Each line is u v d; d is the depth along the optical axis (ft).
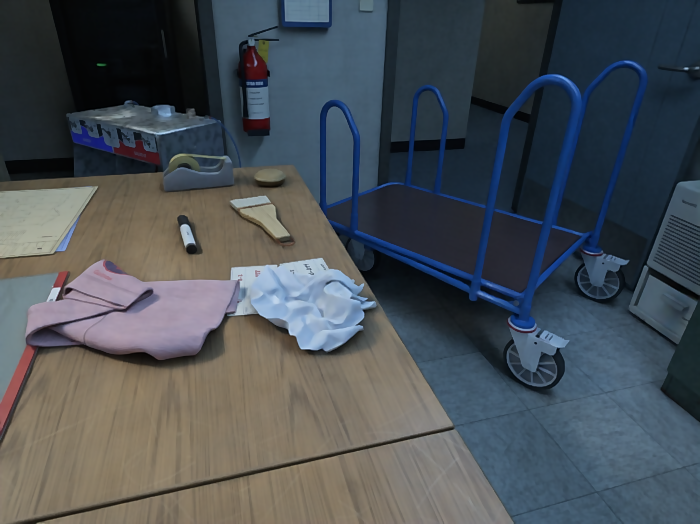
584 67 7.496
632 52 6.628
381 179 8.401
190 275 2.259
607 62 7.058
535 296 6.939
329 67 7.287
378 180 8.404
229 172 3.369
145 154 4.288
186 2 10.796
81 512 1.202
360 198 7.658
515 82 18.860
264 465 1.325
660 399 5.107
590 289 6.884
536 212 9.032
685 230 5.634
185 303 1.985
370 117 7.848
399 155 13.734
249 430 1.432
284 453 1.360
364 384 1.621
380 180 8.405
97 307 1.885
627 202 6.993
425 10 12.334
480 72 21.177
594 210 7.628
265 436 1.413
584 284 6.919
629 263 7.077
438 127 14.025
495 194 4.736
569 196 8.138
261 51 6.649
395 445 1.394
